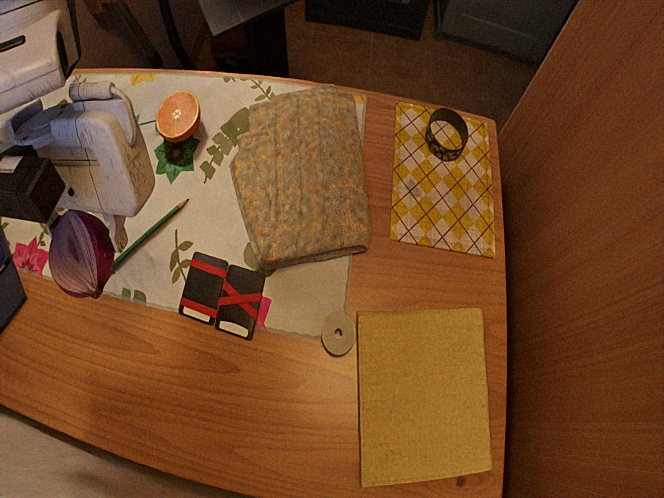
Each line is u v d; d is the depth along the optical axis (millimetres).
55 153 235
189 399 400
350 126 502
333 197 451
